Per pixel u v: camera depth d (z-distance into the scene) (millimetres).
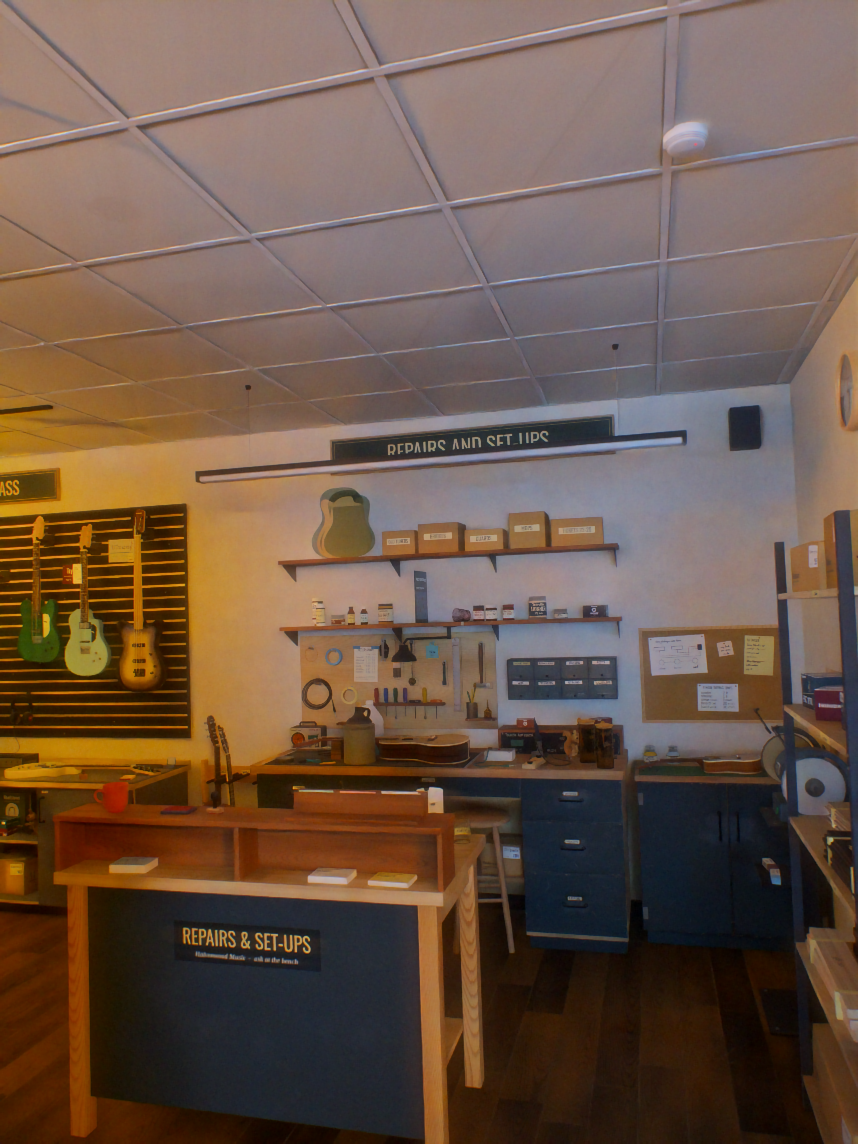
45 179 2212
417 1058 2527
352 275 2898
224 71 1802
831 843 2277
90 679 5525
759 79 1890
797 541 4462
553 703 4762
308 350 3693
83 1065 2789
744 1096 2885
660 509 4649
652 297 3199
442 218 2504
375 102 1929
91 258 2696
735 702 4501
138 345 3556
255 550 5272
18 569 5701
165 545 5416
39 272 2780
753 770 4105
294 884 2595
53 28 1655
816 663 4121
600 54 1787
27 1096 3032
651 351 3877
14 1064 3258
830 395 3558
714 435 4589
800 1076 2995
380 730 4690
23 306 3079
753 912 4055
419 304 3193
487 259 2805
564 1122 2772
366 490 5096
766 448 4518
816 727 2302
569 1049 3231
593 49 1770
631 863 4622
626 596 4679
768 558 4496
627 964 3984
